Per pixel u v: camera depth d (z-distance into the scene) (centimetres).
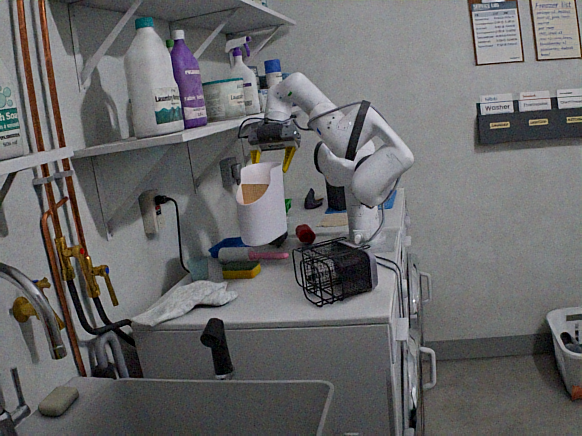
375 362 117.3
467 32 229.4
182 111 138.5
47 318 75.1
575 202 237.6
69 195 117.4
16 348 99.5
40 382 105.2
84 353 121.9
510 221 246.7
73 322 119.1
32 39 109.5
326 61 246.2
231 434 108.7
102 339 122.7
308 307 124.4
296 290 136.4
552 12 217.4
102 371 121.4
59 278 113.1
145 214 153.9
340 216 206.4
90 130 131.6
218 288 132.8
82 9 128.8
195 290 134.3
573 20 216.1
